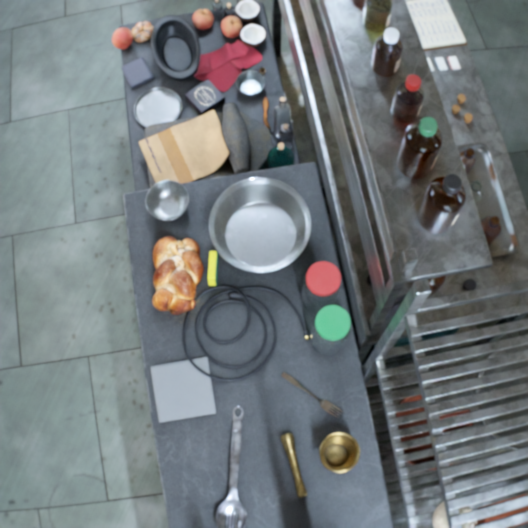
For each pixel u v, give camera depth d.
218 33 2.614
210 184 2.066
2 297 2.814
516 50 3.218
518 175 2.985
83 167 3.010
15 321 2.780
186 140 2.375
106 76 3.170
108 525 2.509
